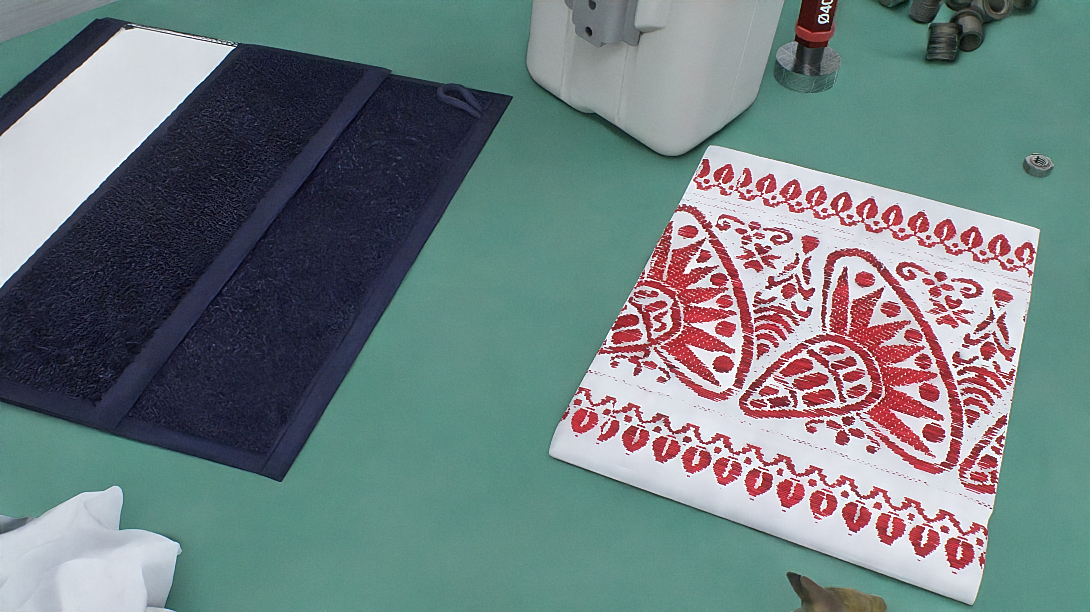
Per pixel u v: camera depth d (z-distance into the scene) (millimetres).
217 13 720
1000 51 684
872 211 549
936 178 592
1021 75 664
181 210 561
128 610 368
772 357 478
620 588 412
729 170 574
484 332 509
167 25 709
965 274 516
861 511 420
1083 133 621
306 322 509
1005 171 596
